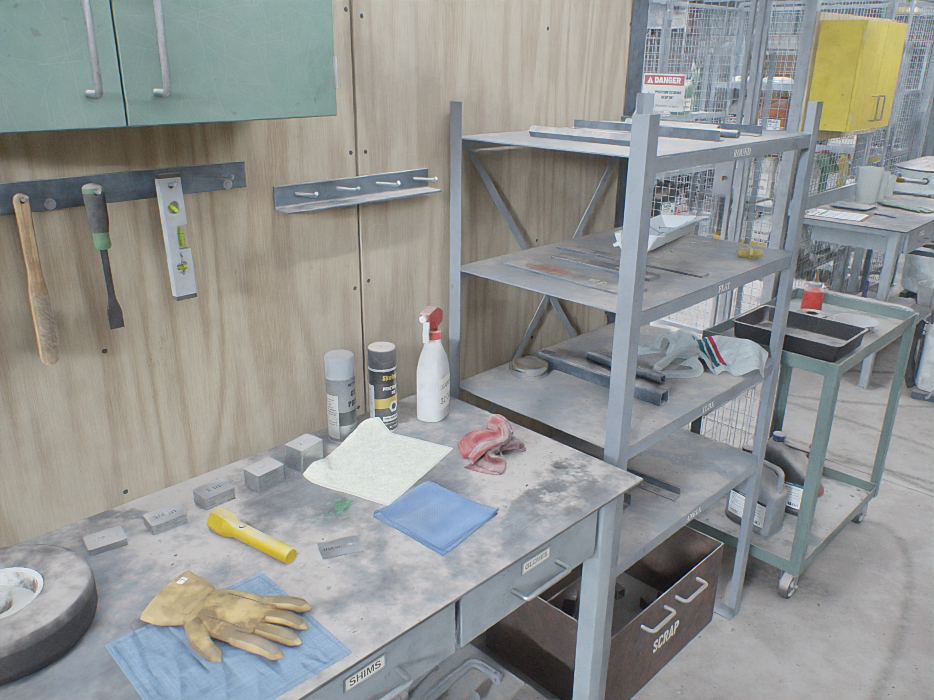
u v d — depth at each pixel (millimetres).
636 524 2024
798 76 4242
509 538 1409
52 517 1417
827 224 4275
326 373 1697
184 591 1216
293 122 1560
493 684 2005
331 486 1566
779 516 2735
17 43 963
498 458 1640
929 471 3475
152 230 1412
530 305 2265
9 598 1144
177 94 1119
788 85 6127
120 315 1357
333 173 1659
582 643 1762
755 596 2653
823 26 4124
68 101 1020
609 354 2288
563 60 2091
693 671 2325
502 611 1444
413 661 1288
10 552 1224
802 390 4310
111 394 1436
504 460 1640
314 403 1784
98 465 1454
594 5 2123
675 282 1848
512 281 1841
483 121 1937
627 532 1990
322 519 1460
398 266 1860
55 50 994
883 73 4307
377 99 1691
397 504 1489
